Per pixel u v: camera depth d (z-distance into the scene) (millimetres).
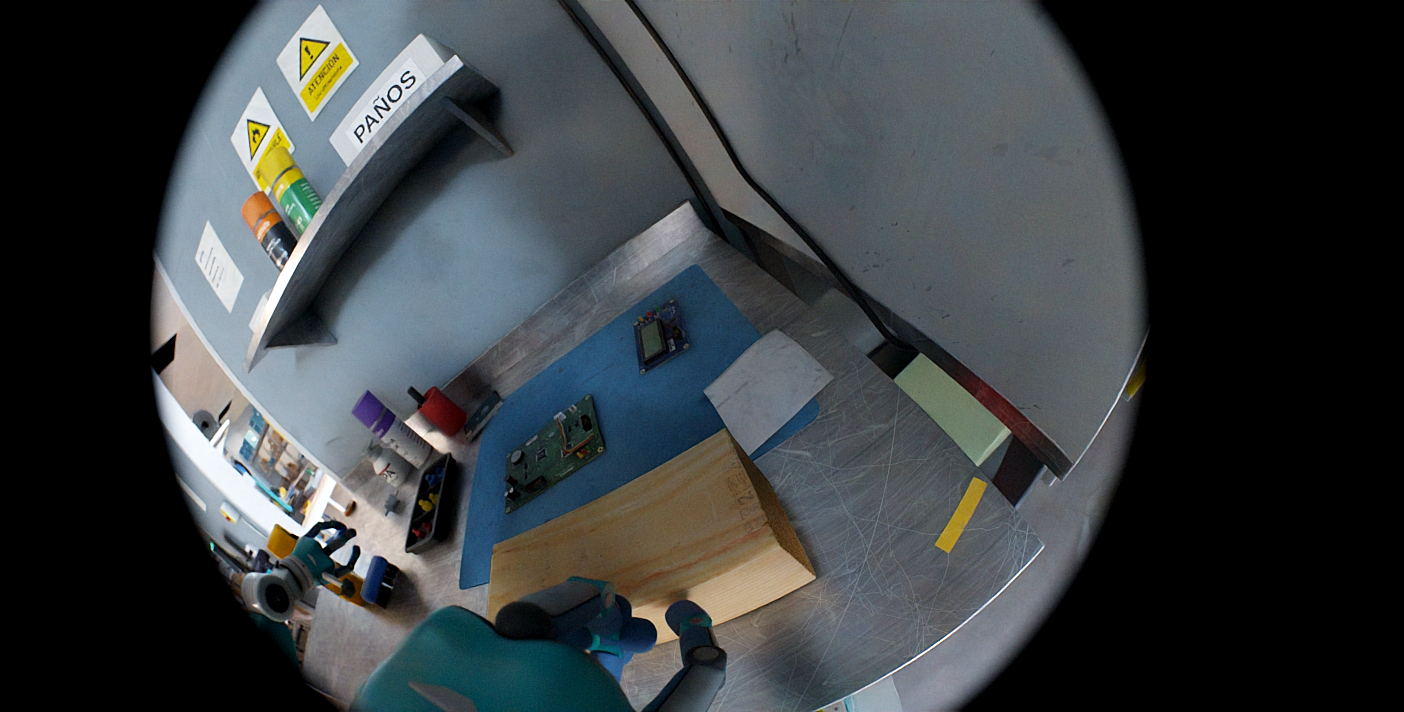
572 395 502
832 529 194
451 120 463
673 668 168
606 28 442
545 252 650
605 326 598
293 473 4955
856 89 150
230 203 406
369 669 240
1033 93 56
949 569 123
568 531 208
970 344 175
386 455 621
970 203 122
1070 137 50
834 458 233
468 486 480
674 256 649
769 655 148
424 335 668
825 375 291
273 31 283
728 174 471
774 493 233
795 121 232
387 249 576
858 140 180
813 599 164
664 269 633
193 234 378
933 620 107
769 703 120
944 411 574
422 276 616
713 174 538
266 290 521
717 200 628
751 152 349
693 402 362
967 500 144
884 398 239
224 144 341
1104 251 53
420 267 608
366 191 406
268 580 180
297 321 522
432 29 420
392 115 312
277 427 668
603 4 369
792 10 143
